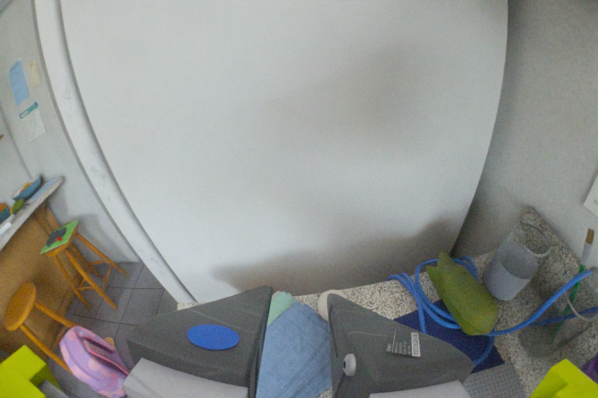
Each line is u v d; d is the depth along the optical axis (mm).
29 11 391
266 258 431
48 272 1045
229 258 424
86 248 1469
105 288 1358
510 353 195
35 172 985
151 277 1465
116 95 227
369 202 374
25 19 405
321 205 368
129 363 909
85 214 1265
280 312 297
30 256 898
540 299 238
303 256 437
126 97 232
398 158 330
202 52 221
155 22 187
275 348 248
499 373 167
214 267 437
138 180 306
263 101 266
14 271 718
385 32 224
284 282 483
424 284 322
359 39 229
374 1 201
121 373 743
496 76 254
